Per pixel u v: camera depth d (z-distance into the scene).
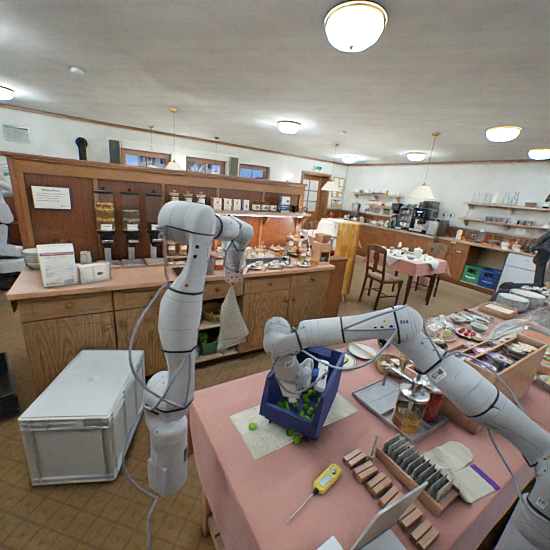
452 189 6.230
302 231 5.765
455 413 1.077
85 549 1.219
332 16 1.522
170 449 0.700
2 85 3.547
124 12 1.723
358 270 6.283
